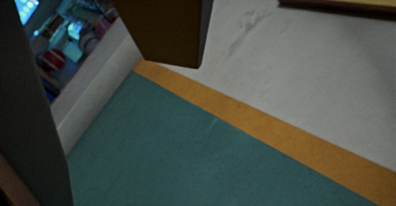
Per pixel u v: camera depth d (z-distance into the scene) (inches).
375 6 40.20
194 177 46.75
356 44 40.47
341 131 36.80
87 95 70.26
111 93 70.81
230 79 51.17
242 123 45.77
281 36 48.63
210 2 4.55
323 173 35.87
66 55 257.12
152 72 65.28
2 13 2.58
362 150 34.54
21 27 2.72
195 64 4.79
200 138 49.39
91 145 67.10
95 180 60.93
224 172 43.96
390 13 38.95
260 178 40.28
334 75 40.44
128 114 63.90
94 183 60.70
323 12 45.82
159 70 64.08
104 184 58.74
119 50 69.78
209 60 56.30
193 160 48.29
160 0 4.54
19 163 3.09
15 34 2.70
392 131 33.57
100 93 70.53
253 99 46.58
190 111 53.40
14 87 2.83
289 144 39.92
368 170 33.24
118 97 68.95
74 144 71.35
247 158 42.72
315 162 36.96
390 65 36.72
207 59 56.75
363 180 33.12
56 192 3.53
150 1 4.59
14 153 3.02
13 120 2.92
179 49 4.77
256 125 44.16
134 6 4.68
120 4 4.73
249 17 54.90
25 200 3.47
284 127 41.39
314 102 40.47
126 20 4.80
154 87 62.57
